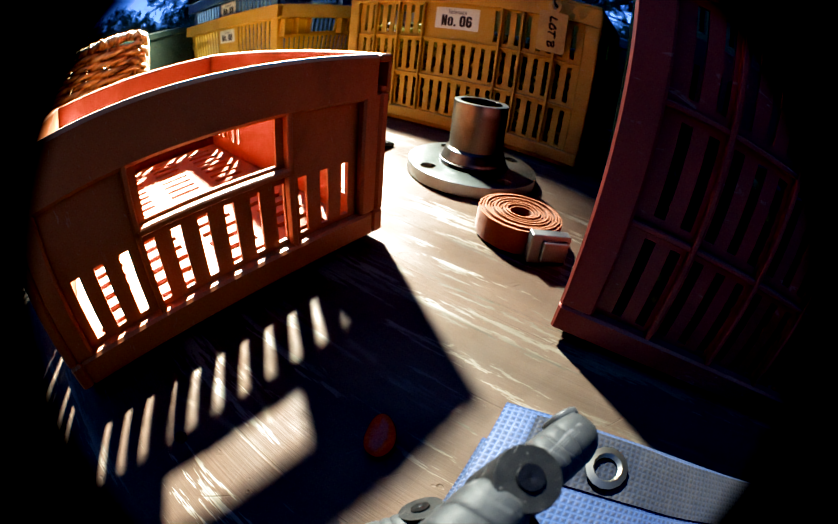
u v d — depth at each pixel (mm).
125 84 337
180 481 135
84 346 143
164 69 381
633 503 104
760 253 152
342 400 204
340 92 238
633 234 203
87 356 146
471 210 418
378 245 342
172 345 213
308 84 214
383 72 266
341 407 200
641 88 154
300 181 385
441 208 415
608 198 195
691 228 179
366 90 255
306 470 163
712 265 178
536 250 328
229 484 144
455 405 210
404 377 224
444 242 357
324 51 285
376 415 190
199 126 168
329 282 292
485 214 352
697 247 174
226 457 158
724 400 203
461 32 573
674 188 184
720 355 202
